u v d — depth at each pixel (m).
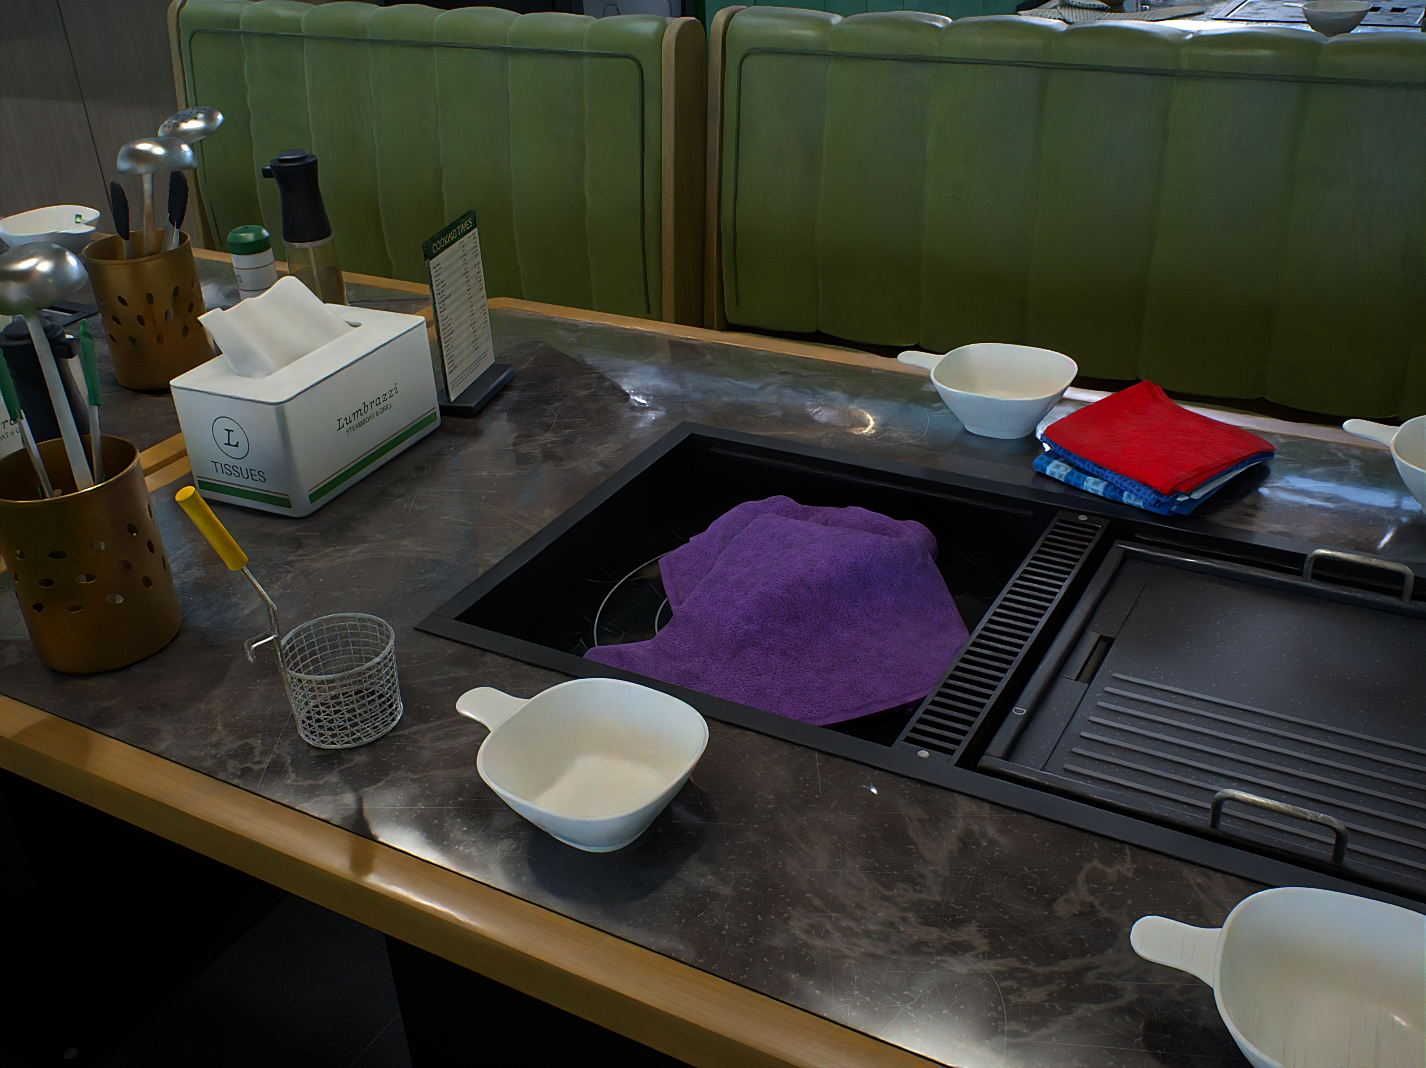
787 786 0.823
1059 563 1.033
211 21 2.579
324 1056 1.610
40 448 0.973
